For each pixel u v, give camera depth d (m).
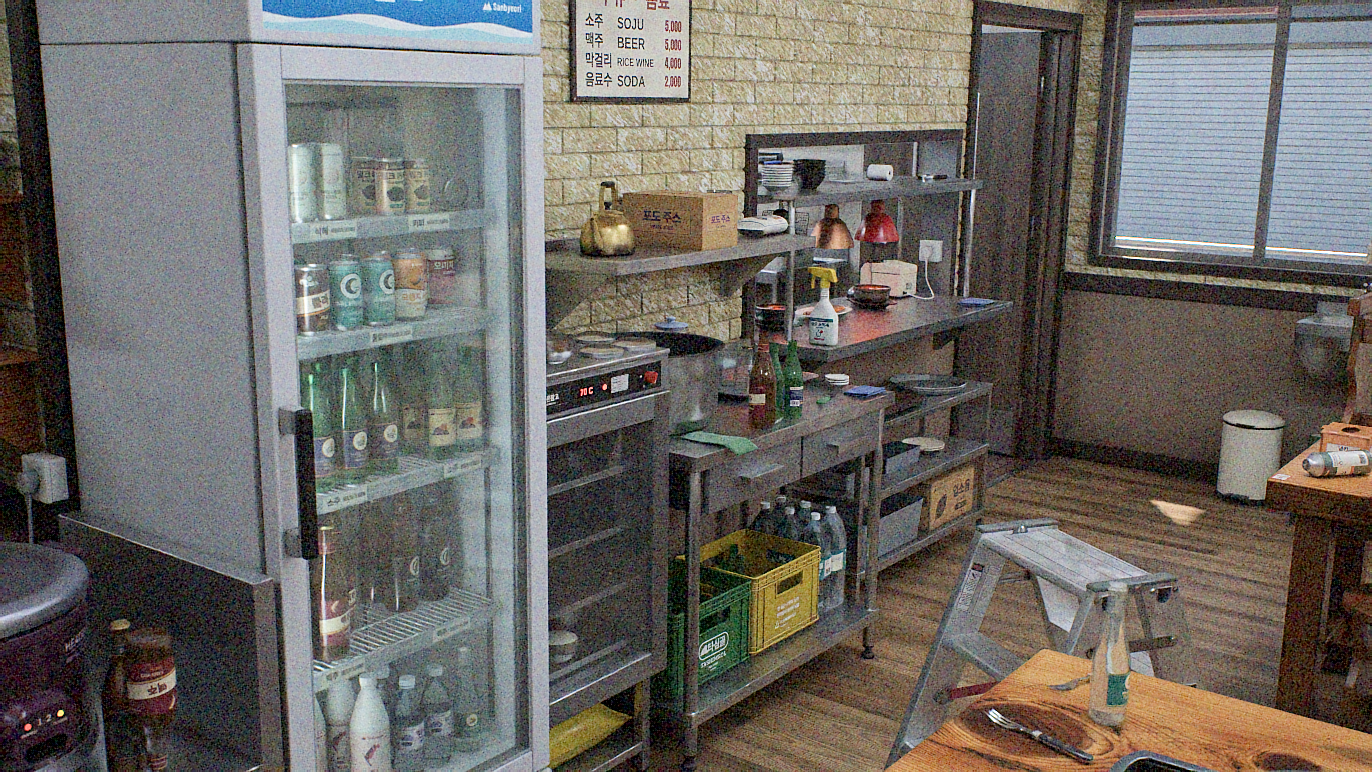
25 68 2.463
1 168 2.628
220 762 2.311
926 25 5.141
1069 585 2.773
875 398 4.012
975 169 6.579
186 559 2.351
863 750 3.668
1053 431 6.733
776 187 4.510
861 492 4.560
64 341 2.588
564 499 3.502
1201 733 2.198
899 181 5.178
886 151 6.879
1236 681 4.143
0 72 2.557
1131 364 6.457
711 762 3.590
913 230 6.850
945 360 5.662
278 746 2.326
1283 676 3.819
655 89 3.894
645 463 3.289
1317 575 3.720
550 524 3.343
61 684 2.156
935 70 5.245
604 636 3.426
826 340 4.367
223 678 2.337
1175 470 6.402
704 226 3.702
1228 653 4.352
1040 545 3.003
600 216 3.548
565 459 3.369
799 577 4.149
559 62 3.584
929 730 3.106
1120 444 6.553
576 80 3.627
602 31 3.681
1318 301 5.888
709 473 3.402
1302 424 6.041
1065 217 6.420
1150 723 2.230
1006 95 6.419
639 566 3.392
